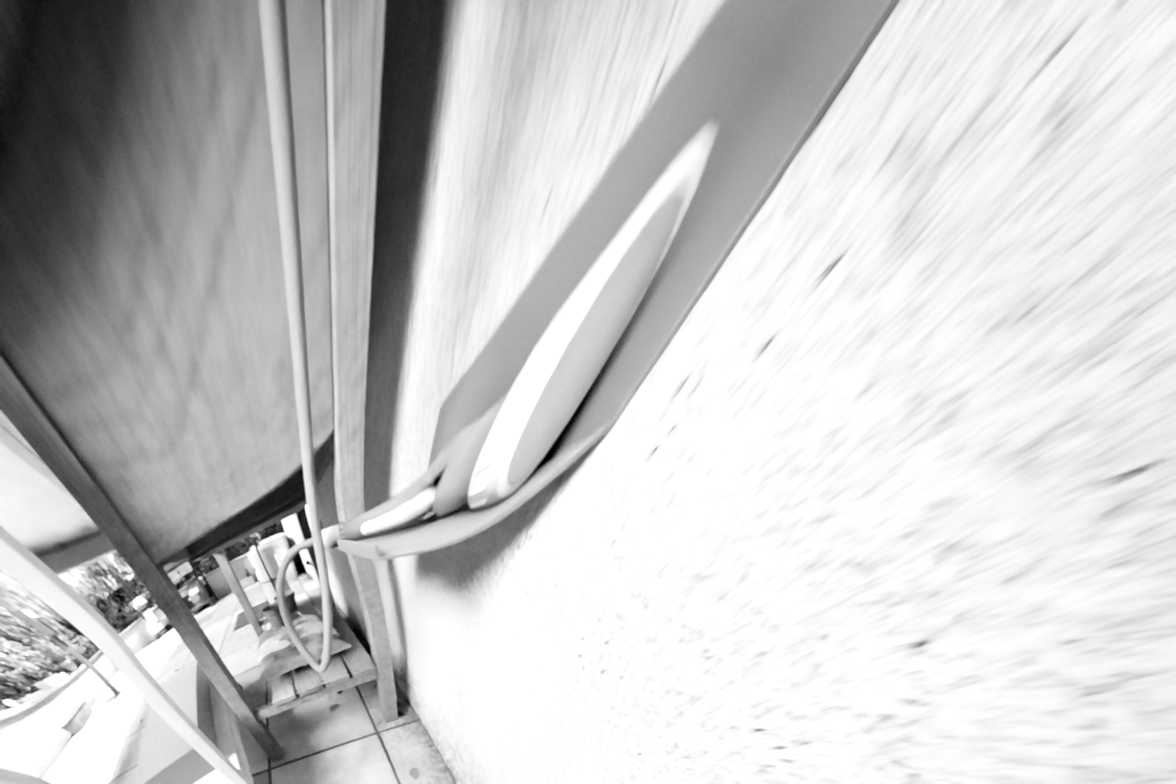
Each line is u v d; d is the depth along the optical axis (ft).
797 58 0.445
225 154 0.779
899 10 0.420
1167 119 0.352
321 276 0.832
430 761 2.386
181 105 0.765
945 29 0.404
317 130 0.786
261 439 0.918
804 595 0.401
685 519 0.445
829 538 0.393
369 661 2.230
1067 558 0.355
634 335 0.495
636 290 0.469
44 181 0.787
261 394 0.880
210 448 0.919
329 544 0.928
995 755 0.384
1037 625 0.362
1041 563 0.358
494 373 0.666
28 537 1.728
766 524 0.411
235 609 8.031
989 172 0.379
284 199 0.573
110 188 0.785
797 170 0.438
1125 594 0.351
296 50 0.765
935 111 0.398
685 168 0.443
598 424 0.509
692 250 0.470
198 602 10.233
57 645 10.168
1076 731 0.369
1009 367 0.363
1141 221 0.350
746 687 0.428
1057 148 0.368
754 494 0.417
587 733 0.609
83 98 0.763
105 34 0.749
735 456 0.427
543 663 0.690
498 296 0.688
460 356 0.765
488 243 0.720
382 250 1.077
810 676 0.407
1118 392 0.348
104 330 0.840
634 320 0.498
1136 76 0.359
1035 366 0.359
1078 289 0.356
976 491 0.365
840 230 0.414
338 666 2.325
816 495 0.397
